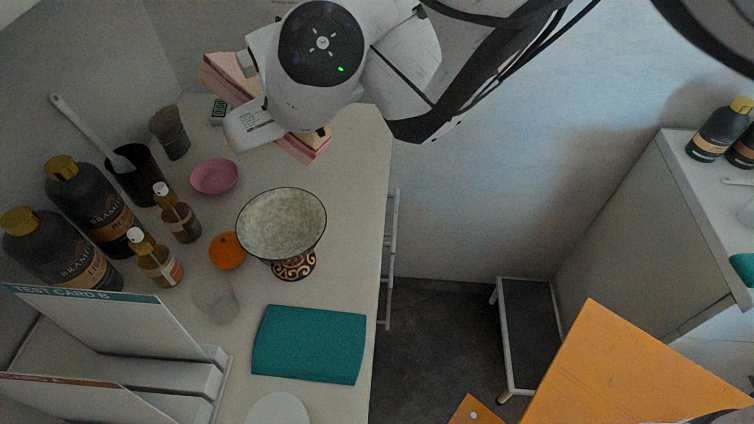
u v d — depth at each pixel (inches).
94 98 26.37
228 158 30.92
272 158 30.99
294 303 23.65
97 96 26.61
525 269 56.17
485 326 58.73
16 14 12.59
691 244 30.53
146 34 31.16
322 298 23.88
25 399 15.63
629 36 29.59
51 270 19.65
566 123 36.15
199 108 34.56
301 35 12.73
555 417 19.67
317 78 13.00
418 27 15.16
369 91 16.52
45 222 19.12
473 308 60.44
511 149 39.07
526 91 33.89
